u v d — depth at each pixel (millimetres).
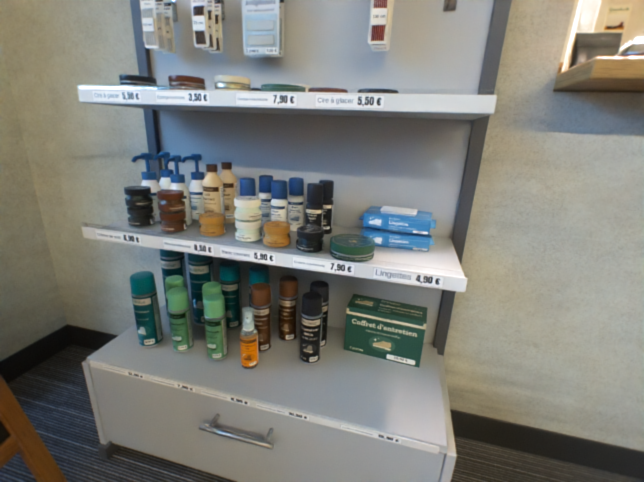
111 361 785
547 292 817
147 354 814
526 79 698
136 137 978
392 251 697
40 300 1204
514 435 952
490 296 855
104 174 1048
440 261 653
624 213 726
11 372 1132
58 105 1014
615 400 855
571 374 864
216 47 752
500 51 656
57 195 1124
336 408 680
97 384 818
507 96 715
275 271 960
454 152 746
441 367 841
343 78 758
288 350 852
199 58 828
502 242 808
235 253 645
